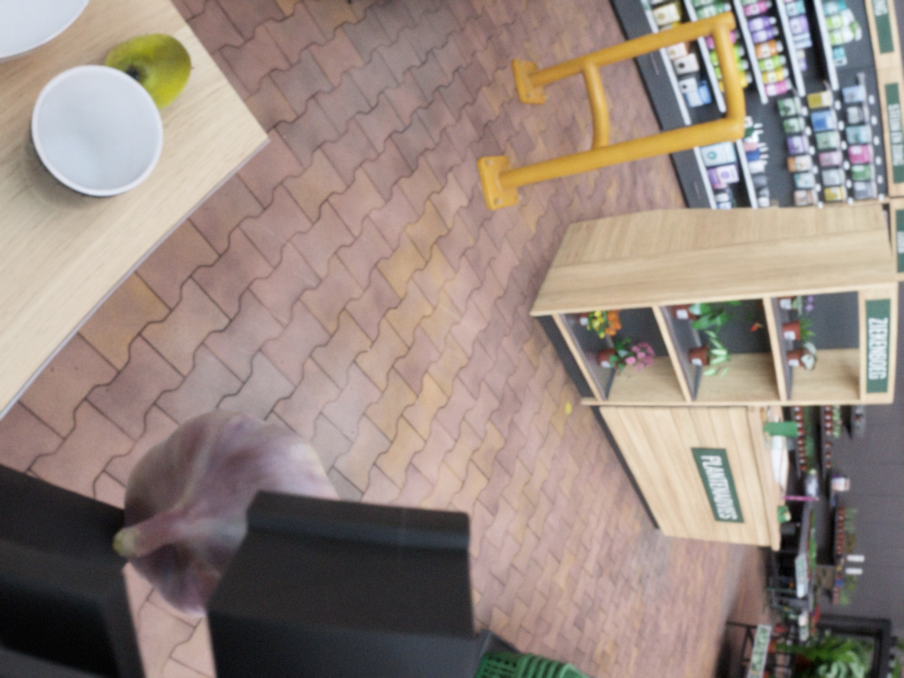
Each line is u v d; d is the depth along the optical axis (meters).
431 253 2.065
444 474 2.048
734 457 2.784
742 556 6.884
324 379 1.643
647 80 4.211
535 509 2.546
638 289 2.324
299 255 1.594
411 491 1.904
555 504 2.699
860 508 7.865
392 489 1.833
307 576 0.051
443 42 2.197
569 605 2.787
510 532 2.373
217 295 1.377
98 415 1.111
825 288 1.797
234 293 1.418
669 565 4.177
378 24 1.893
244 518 0.116
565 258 2.766
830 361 2.307
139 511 0.118
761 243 2.130
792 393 2.309
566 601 2.761
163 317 1.255
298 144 1.603
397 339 1.899
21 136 0.325
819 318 2.256
